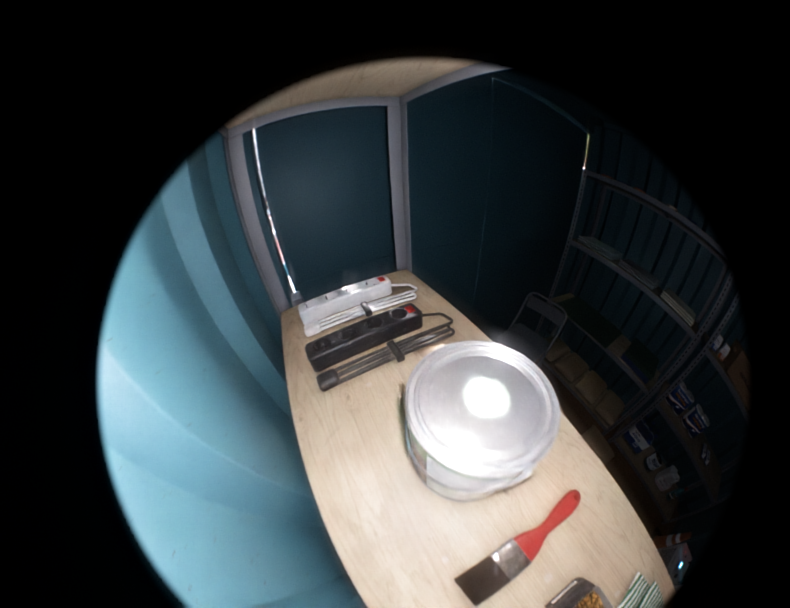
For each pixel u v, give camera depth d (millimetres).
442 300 570
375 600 193
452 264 1251
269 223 570
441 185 825
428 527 261
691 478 920
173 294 135
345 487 293
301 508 279
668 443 1222
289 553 198
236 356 304
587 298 1695
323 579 224
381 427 353
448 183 828
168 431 86
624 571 169
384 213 836
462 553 237
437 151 663
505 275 1537
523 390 206
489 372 220
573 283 1740
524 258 1486
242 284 325
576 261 1632
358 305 563
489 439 177
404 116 276
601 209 1067
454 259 1228
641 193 522
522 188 979
